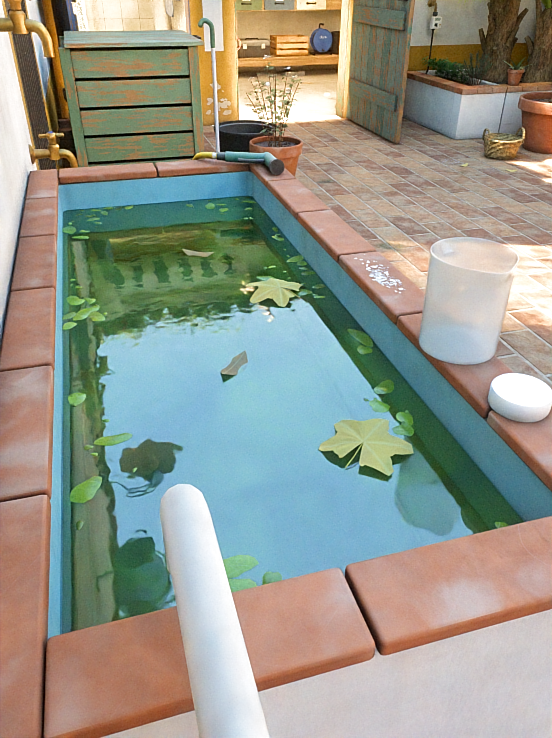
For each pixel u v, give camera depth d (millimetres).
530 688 656
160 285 1291
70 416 909
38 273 1114
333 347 1081
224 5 4723
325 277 1300
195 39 2998
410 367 976
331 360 1045
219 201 1766
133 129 3062
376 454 822
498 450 773
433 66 5155
